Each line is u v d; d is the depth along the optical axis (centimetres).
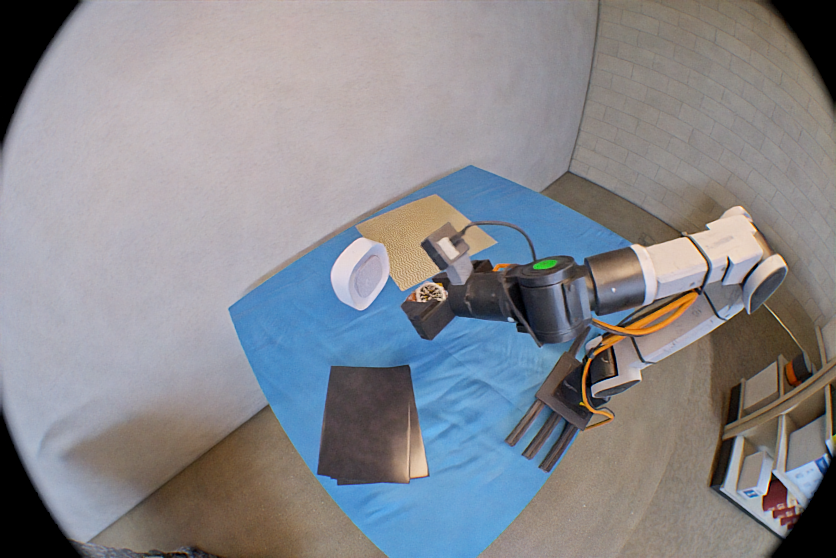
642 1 85.1
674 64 111.2
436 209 89.1
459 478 37.1
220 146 49.9
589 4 113.6
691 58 91.6
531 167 200.7
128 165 31.1
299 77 54.0
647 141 188.7
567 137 229.8
